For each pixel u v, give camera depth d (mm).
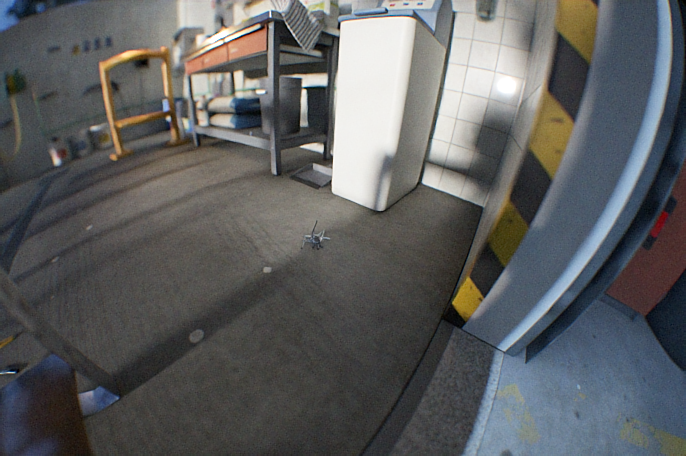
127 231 759
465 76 930
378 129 830
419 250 805
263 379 406
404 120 803
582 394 325
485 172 1100
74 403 157
